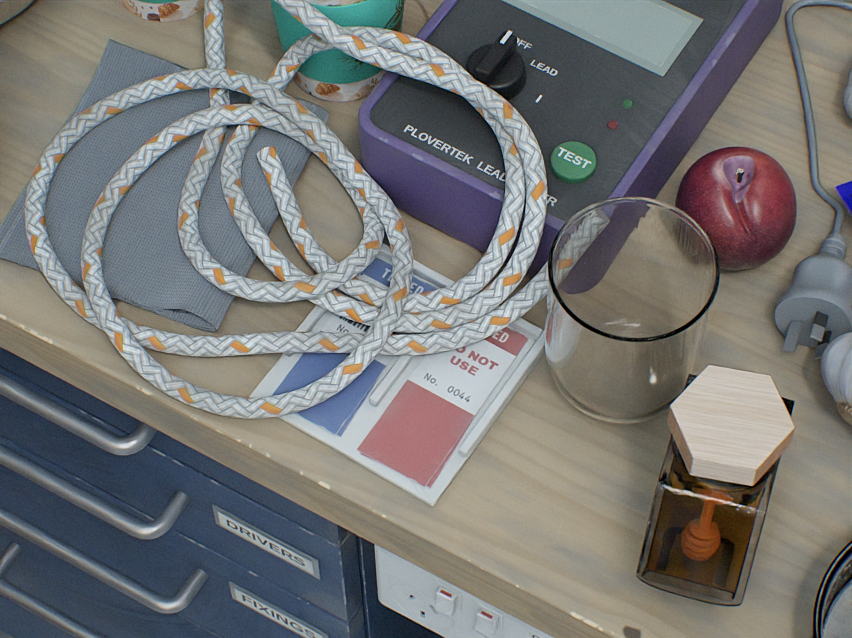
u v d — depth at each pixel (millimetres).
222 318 1114
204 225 1138
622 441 1083
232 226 1132
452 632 1151
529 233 1072
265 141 1163
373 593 1340
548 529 1058
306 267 1139
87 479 1371
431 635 1545
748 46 1180
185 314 1120
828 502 1064
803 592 1039
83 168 1168
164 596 1477
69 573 1555
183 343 1103
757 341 1113
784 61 1207
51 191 1160
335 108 1193
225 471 1232
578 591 1041
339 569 1258
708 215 1097
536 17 1151
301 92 1199
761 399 956
